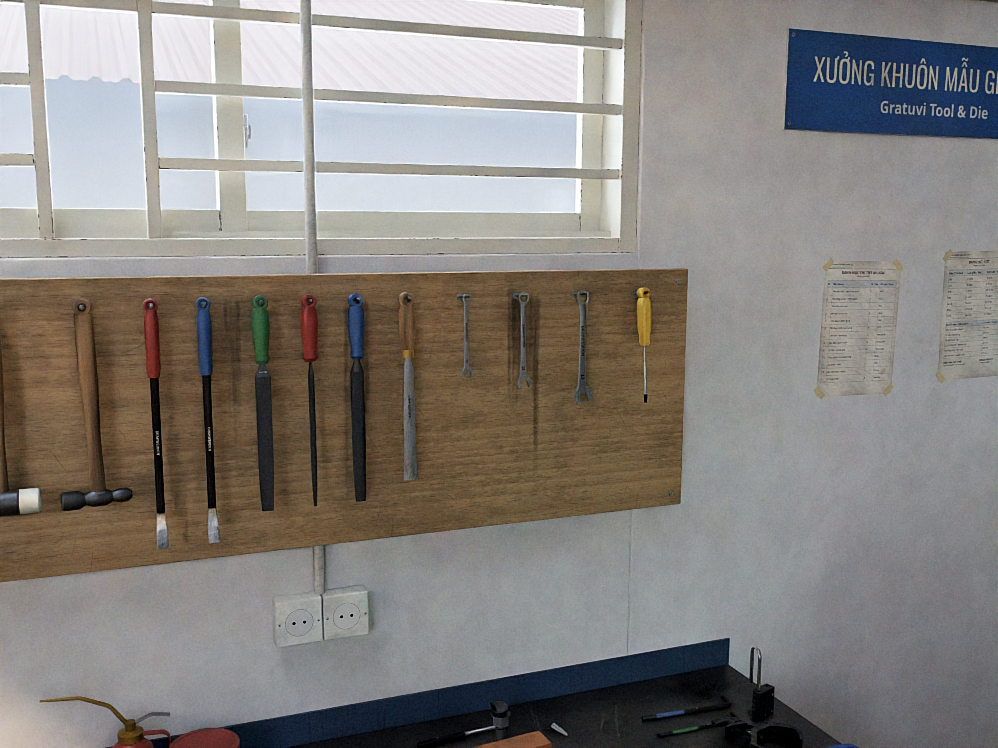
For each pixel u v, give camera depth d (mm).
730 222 2019
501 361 1830
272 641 1789
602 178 1916
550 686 2012
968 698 2475
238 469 1680
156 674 1720
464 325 1755
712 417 2071
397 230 1851
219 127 1679
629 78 1899
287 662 1805
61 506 1531
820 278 2123
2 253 1548
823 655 2278
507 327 1825
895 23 2100
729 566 2143
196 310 1618
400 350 1756
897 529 2307
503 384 1838
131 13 1585
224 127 1682
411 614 1882
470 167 1815
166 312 1601
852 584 2280
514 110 1841
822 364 2156
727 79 1969
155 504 1638
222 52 1664
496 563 1933
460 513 1844
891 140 2140
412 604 1880
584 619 2026
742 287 2053
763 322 2085
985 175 2252
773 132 2027
